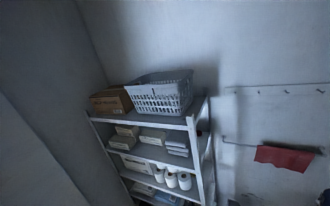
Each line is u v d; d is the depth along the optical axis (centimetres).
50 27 94.5
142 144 116.4
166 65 101.9
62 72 101.0
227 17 73.0
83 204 111.8
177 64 97.8
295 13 62.2
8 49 77.8
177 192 106.6
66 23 103.1
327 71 66.9
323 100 72.7
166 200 130.0
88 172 119.6
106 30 109.5
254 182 118.7
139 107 97.6
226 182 133.6
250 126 96.4
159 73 100.9
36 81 88.1
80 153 113.3
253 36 72.2
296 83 73.9
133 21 96.4
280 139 91.7
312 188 98.7
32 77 86.4
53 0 96.1
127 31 102.1
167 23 87.4
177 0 79.0
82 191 115.2
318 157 87.1
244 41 74.8
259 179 114.9
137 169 131.4
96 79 125.8
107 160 137.3
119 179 151.6
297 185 102.6
